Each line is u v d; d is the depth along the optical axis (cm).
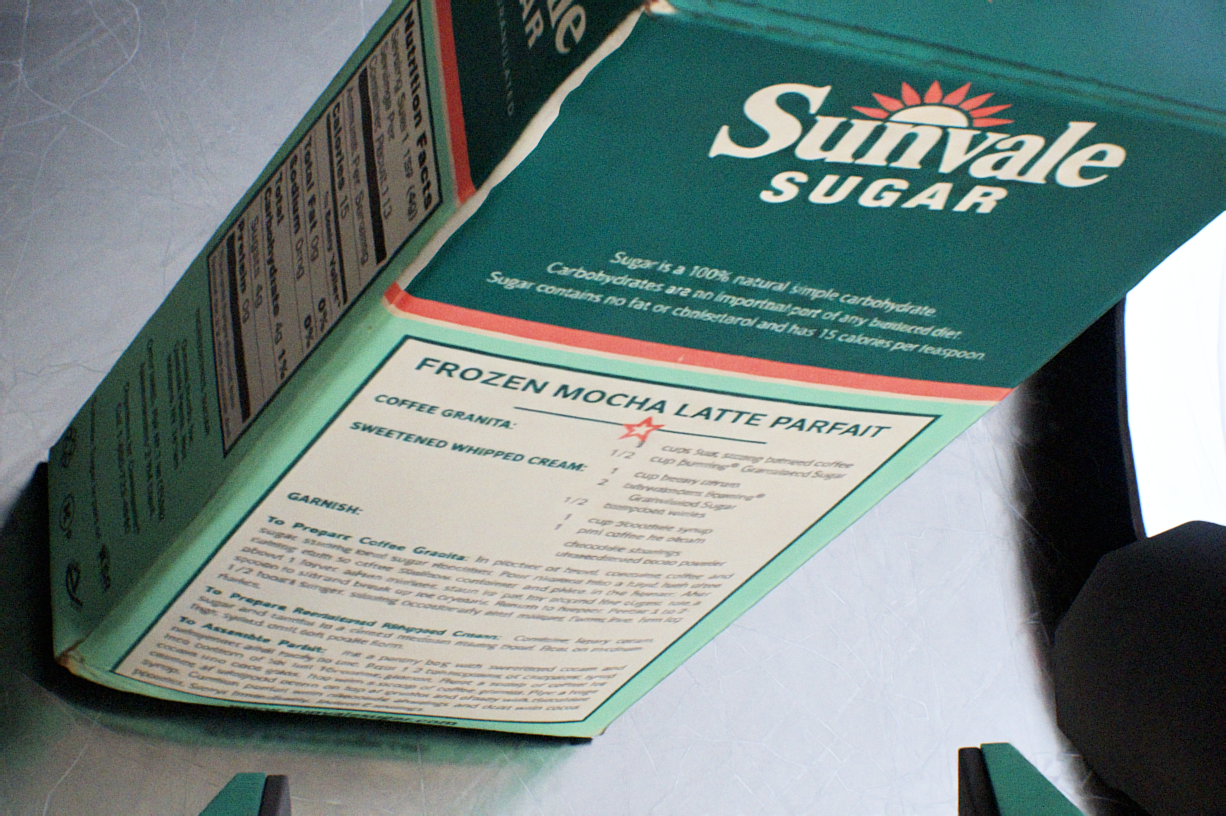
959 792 28.2
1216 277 61.9
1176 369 59.5
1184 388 59.5
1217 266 62.0
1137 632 5.3
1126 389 57.7
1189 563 5.3
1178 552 5.5
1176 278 60.7
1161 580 5.3
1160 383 58.9
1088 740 5.6
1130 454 57.0
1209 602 5.0
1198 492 58.3
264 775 28.2
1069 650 5.7
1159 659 5.1
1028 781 27.3
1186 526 5.8
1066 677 5.8
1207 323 61.0
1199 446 59.1
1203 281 61.4
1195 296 61.0
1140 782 5.1
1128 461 57.0
